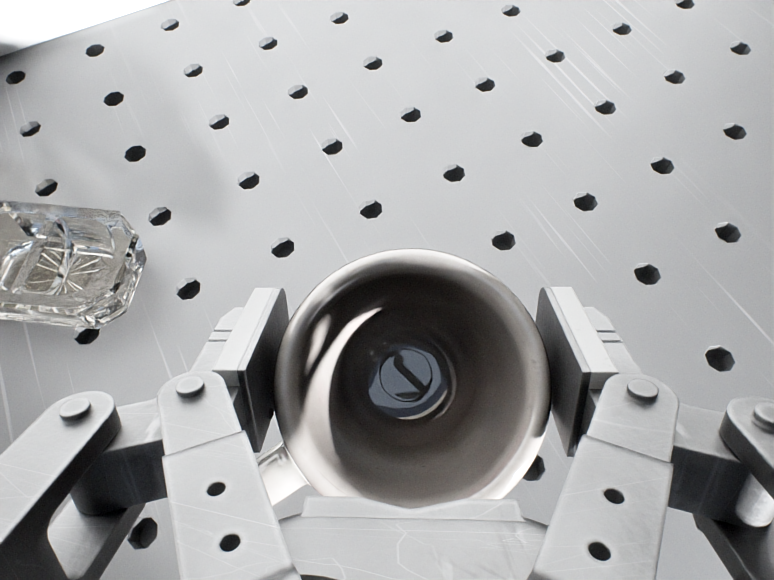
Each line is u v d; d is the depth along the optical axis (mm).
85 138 319
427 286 135
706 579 206
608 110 324
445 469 135
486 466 124
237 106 327
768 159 295
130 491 98
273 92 331
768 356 245
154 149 313
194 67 347
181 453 78
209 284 271
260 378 116
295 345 121
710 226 277
